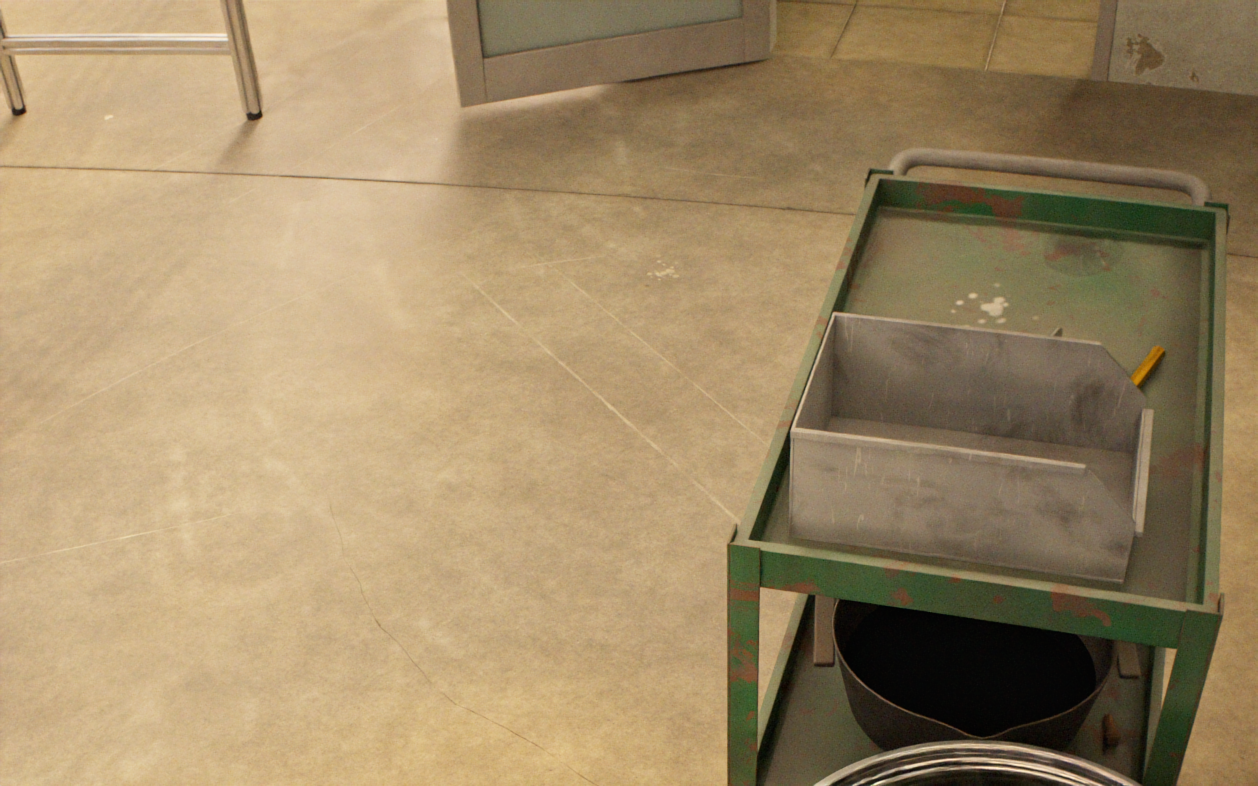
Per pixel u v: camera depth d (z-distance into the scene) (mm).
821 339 1649
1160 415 1574
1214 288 1662
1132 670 1649
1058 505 1370
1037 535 1399
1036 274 1777
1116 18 3744
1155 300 1722
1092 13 4174
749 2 3947
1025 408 1532
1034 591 1357
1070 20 4151
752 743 1593
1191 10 3667
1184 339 1664
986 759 1455
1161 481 1501
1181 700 1381
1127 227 1825
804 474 1435
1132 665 1654
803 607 1854
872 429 1590
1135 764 1692
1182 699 1380
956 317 1728
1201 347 1652
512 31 3906
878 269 1811
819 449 1411
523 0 3855
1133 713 1743
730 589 1461
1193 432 1550
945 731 1629
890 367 1550
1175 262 1775
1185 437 1546
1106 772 1418
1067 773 1434
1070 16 4167
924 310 1743
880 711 1675
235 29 3938
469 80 3965
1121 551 1381
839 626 1764
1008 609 1379
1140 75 3824
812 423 1500
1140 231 1823
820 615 1752
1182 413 1573
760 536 1492
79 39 4097
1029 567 1427
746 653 1511
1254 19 3628
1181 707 1387
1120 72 3836
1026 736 1628
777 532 1498
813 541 1484
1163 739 1419
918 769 1460
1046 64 3955
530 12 3880
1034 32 4103
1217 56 3723
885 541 1459
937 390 1550
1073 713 1627
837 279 1728
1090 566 1404
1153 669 1733
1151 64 3795
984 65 3974
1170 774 1445
